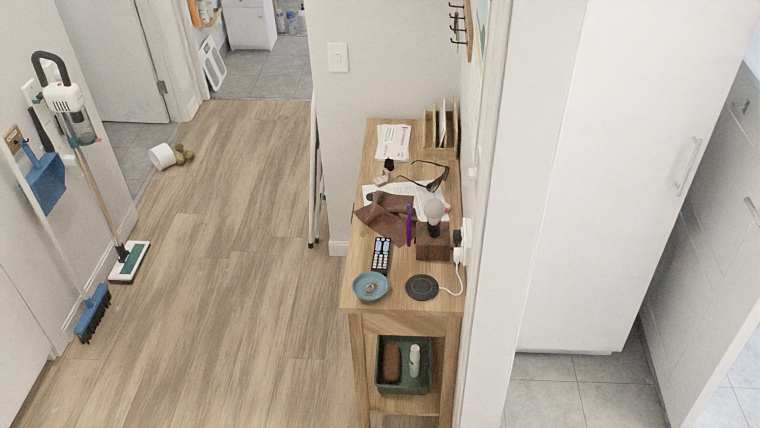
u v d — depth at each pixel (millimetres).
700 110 1595
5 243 2133
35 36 2271
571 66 1018
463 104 2029
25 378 2256
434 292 1664
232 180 3345
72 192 2538
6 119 2123
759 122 1672
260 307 2662
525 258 1332
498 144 1132
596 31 1464
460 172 2097
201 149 3571
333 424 2238
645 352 2458
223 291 2735
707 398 1967
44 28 2324
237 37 4421
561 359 2438
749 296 1681
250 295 2715
